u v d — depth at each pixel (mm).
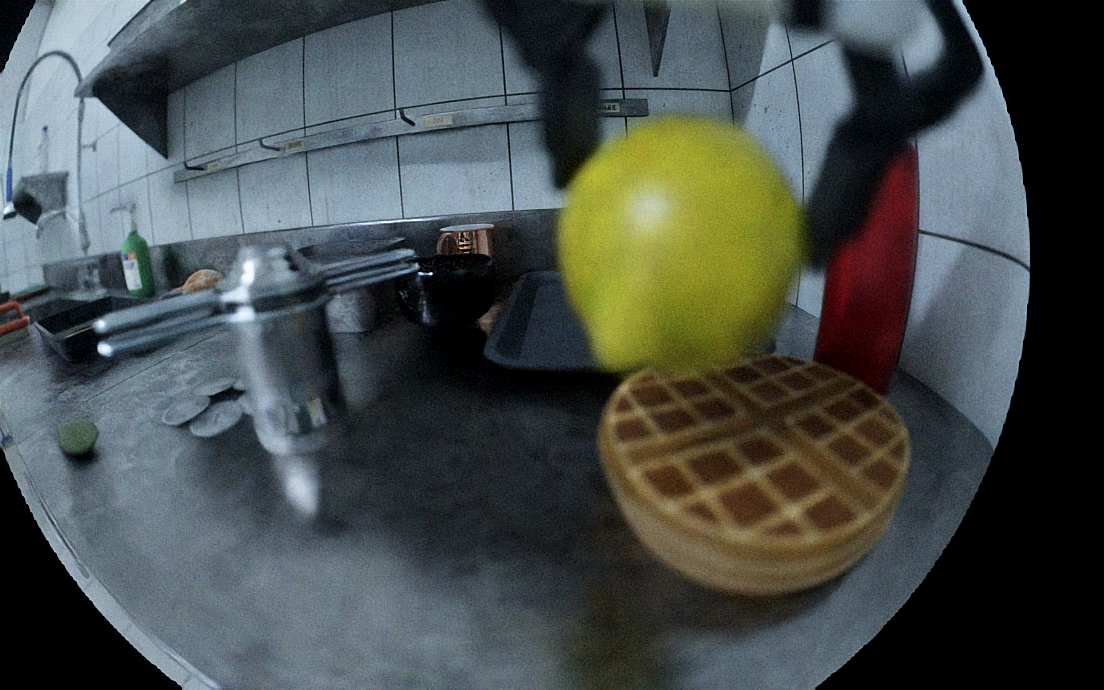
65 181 847
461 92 616
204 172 705
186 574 97
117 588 60
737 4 58
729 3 59
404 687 72
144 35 395
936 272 173
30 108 886
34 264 1041
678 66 557
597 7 98
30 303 653
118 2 673
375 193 671
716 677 59
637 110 571
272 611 95
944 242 162
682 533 106
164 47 468
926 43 130
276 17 519
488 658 87
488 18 103
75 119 787
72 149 811
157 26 391
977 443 70
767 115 448
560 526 154
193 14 410
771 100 429
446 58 608
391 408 272
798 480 110
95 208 822
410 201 665
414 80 622
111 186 789
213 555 116
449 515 166
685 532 105
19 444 95
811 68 321
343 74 636
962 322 136
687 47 547
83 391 236
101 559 71
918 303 196
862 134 61
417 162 650
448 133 633
